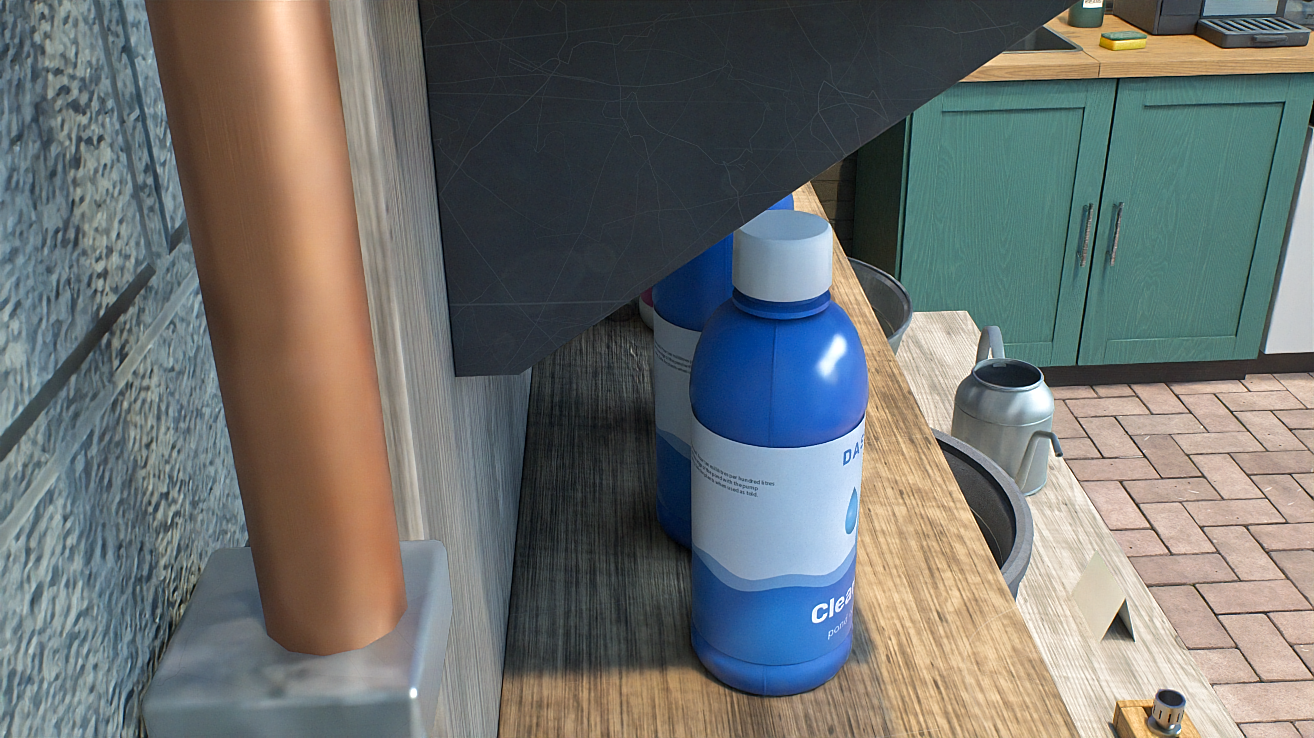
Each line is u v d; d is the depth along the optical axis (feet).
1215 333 11.141
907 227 10.534
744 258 1.420
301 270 0.530
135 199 0.628
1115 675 4.185
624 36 1.140
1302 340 11.204
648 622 1.762
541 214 1.212
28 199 0.512
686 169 1.198
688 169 1.198
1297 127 10.297
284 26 0.491
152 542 0.635
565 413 2.311
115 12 0.611
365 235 0.937
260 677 0.602
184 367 0.691
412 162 1.058
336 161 0.530
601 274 1.242
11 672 0.484
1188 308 11.019
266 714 0.592
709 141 1.187
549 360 2.509
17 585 0.491
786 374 1.417
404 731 0.601
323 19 0.509
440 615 0.673
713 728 1.572
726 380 1.442
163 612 0.646
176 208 0.687
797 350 1.418
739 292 1.474
